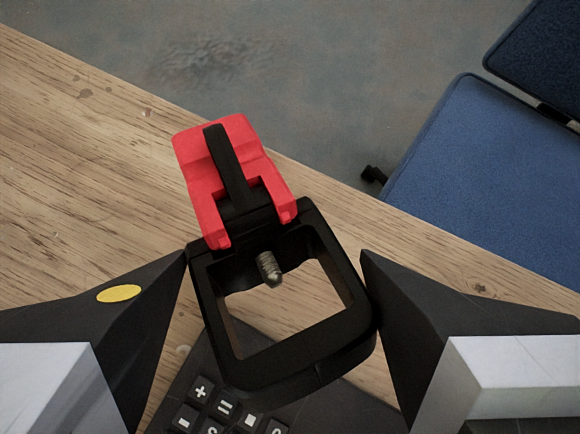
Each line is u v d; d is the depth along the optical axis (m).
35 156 0.271
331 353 0.091
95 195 0.265
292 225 0.115
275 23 1.154
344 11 1.168
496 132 0.570
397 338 0.085
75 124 0.277
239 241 0.104
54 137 0.275
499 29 1.162
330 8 1.170
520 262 0.526
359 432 0.220
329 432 0.219
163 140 0.276
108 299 0.074
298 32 1.148
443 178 0.557
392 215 0.265
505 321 0.068
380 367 0.241
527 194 0.559
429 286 0.085
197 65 1.115
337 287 0.114
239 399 0.089
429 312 0.070
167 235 0.259
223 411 0.216
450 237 0.262
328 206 0.266
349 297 0.104
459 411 0.057
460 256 0.259
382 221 0.264
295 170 0.272
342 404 0.224
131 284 0.084
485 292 0.254
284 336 0.245
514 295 0.254
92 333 0.062
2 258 0.254
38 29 1.135
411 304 0.076
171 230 0.260
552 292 0.254
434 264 0.258
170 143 0.275
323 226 0.112
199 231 0.260
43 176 0.268
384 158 1.056
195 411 0.216
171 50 1.126
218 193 0.107
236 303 0.249
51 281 0.251
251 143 0.119
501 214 0.552
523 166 0.564
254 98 1.093
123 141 0.275
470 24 1.164
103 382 0.061
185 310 0.248
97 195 0.265
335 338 0.093
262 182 0.110
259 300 0.250
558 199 0.552
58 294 0.249
